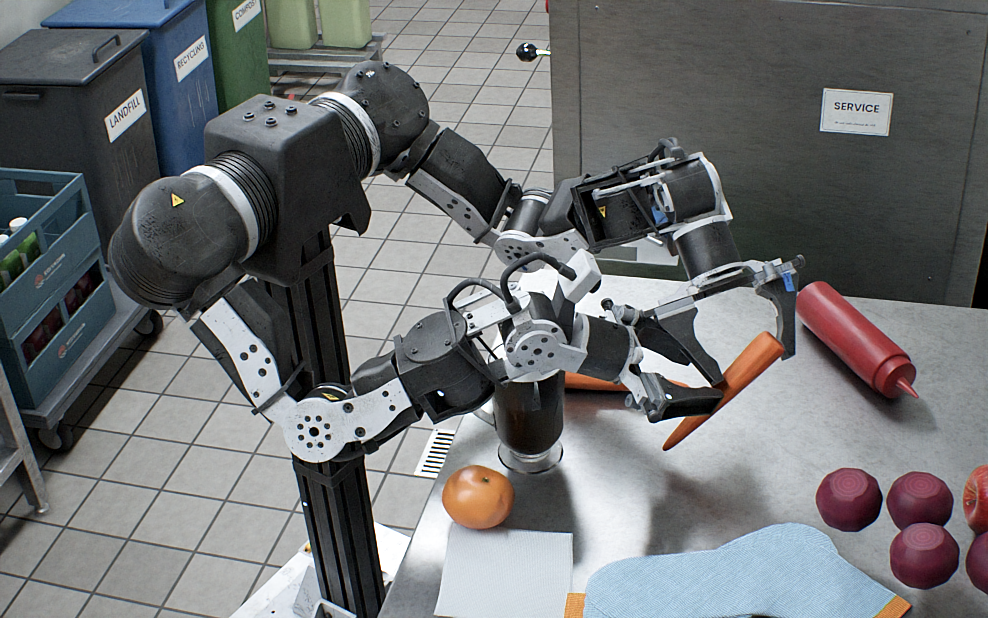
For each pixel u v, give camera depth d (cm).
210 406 278.4
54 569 234.2
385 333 300.6
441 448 263.0
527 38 467.3
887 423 124.5
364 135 122.9
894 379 125.5
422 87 430.9
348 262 330.4
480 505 111.4
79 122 296.8
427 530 114.7
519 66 443.3
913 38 176.1
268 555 236.4
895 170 188.9
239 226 109.9
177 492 253.2
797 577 106.0
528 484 119.6
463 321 107.2
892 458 119.8
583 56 191.2
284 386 107.5
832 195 194.1
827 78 183.2
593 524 114.3
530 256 103.3
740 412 127.4
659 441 124.2
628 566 108.9
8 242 240.8
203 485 254.9
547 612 104.9
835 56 180.9
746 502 115.7
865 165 189.7
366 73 127.1
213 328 107.1
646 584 106.5
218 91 377.7
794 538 110.6
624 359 110.0
